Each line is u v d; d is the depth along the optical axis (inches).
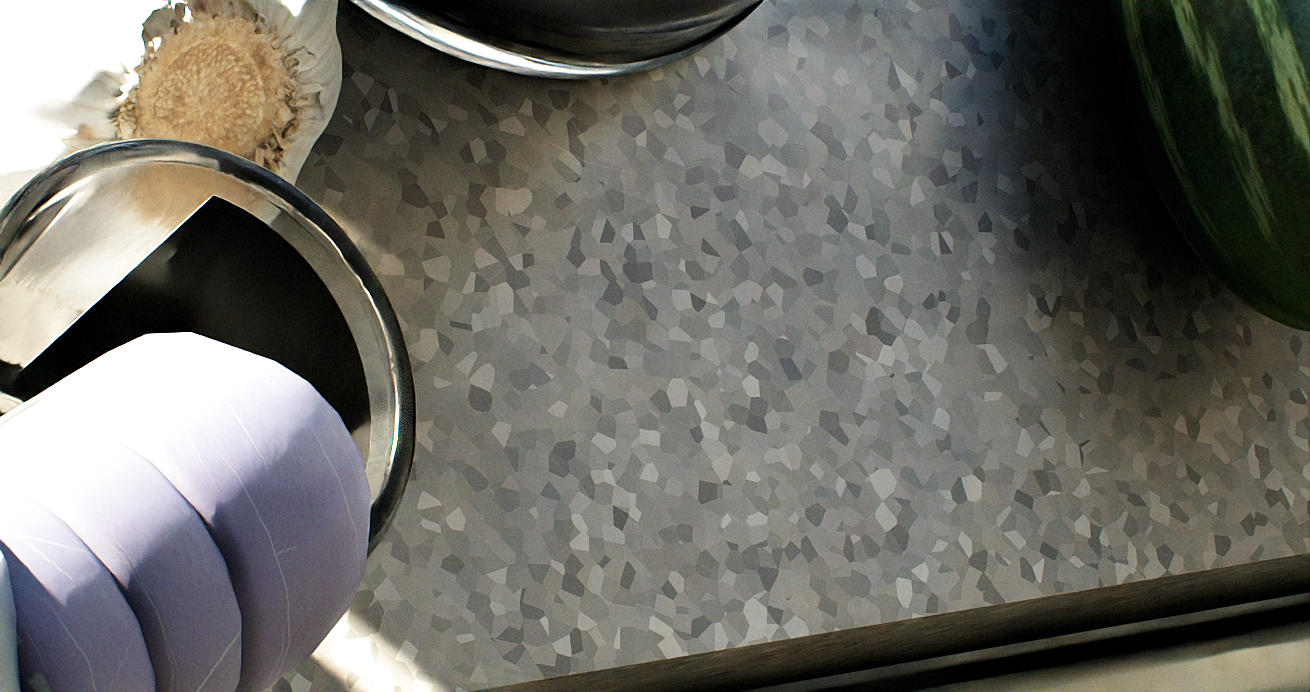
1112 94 20.40
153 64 14.88
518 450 17.40
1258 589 21.38
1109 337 19.80
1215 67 19.34
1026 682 20.22
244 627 7.37
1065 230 19.87
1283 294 19.49
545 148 18.05
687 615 17.65
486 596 17.04
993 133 19.79
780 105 19.00
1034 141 19.95
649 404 17.92
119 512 7.16
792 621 17.99
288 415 7.54
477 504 17.17
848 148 19.17
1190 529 19.70
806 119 19.07
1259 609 22.11
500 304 17.60
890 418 18.75
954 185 19.51
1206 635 22.71
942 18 19.85
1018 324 19.46
